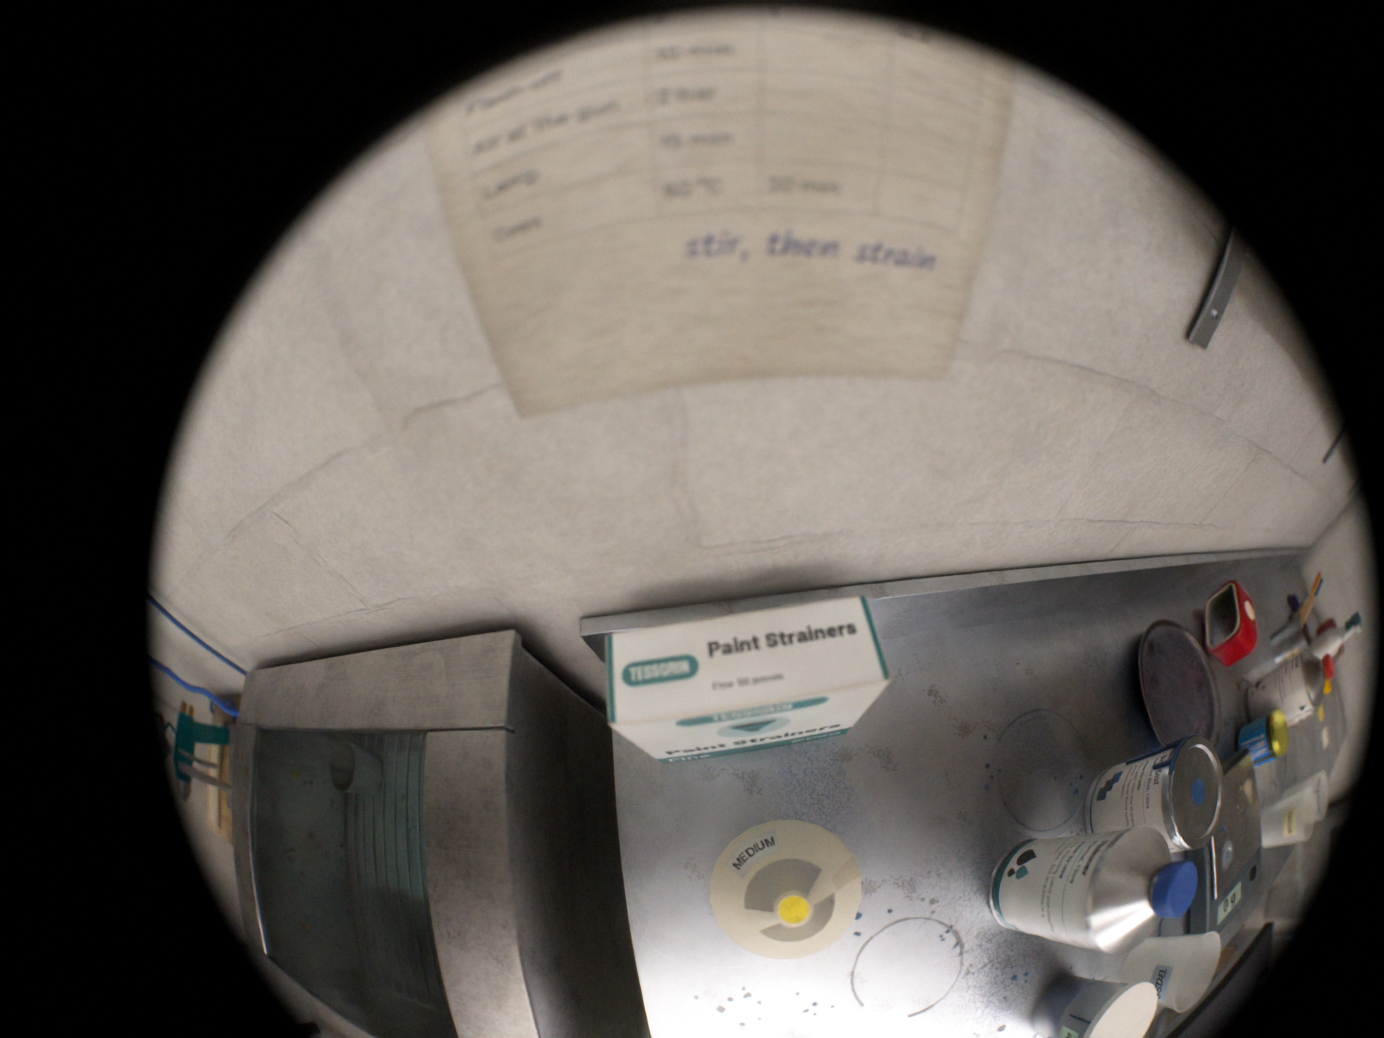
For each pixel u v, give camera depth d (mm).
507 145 54
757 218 106
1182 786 220
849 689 249
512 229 87
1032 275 122
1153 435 207
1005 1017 237
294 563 188
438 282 94
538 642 368
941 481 253
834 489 251
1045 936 220
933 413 203
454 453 173
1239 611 339
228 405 63
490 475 193
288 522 156
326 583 221
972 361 171
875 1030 248
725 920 292
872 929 298
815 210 104
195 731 191
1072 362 164
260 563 168
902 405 197
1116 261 100
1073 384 178
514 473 197
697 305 138
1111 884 169
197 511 88
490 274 100
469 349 127
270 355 66
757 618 267
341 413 121
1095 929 161
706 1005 264
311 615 248
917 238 114
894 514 279
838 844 329
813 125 70
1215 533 348
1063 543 337
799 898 243
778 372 173
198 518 92
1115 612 443
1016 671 408
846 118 67
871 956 286
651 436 197
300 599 224
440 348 121
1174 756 233
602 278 118
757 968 283
